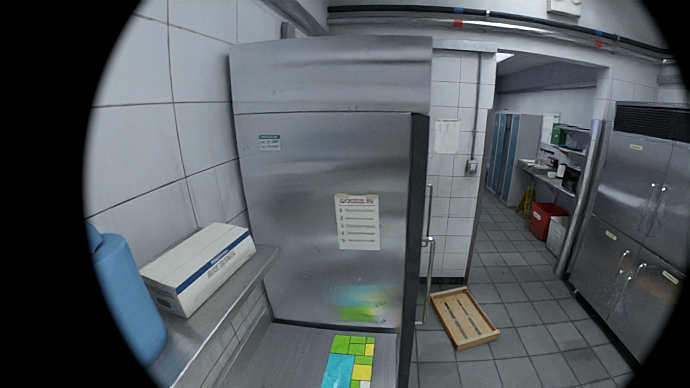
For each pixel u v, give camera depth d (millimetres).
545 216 3112
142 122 417
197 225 602
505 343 1710
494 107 5972
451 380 1445
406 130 715
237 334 749
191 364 278
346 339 918
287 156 750
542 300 2136
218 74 653
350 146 735
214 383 591
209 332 334
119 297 226
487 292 2300
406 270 875
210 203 658
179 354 284
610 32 1631
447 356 1633
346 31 1750
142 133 420
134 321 241
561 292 2217
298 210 807
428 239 867
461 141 1991
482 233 3489
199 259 411
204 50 578
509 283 2415
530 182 4302
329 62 660
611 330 1670
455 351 1672
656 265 1246
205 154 631
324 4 1575
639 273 1378
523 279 2464
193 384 508
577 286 2052
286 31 1006
